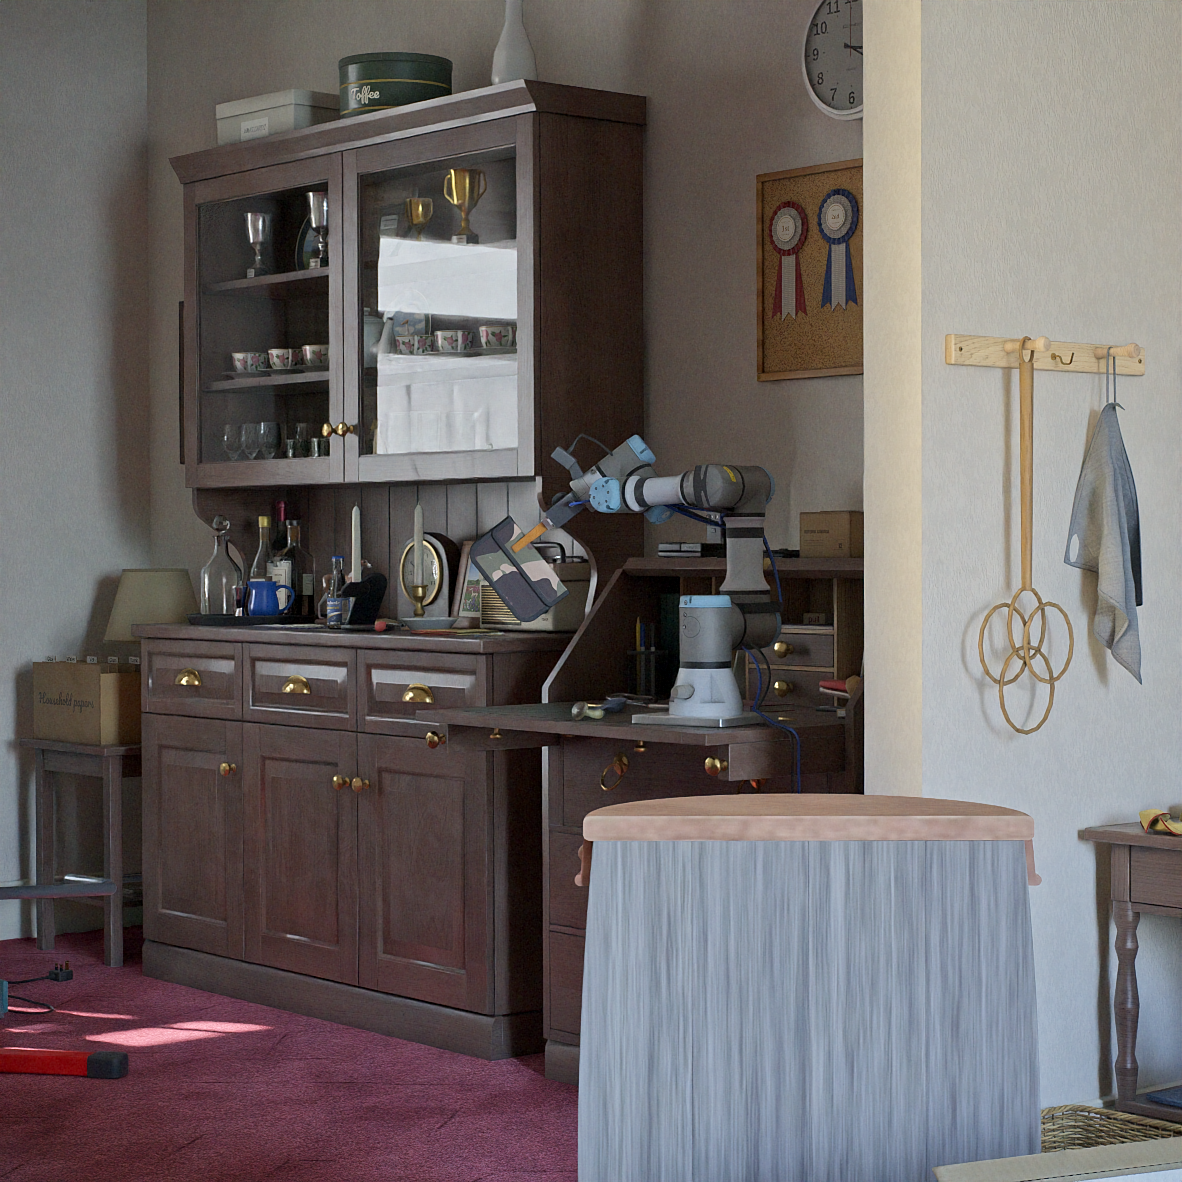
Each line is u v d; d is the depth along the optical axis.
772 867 2.760
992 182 3.977
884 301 3.936
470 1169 4.365
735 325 5.355
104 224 7.069
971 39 3.943
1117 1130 4.014
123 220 7.106
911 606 3.902
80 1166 4.397
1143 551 4.223
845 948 2.760
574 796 5.023
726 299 5.374
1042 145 4.051
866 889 2.758
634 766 4.885
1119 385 4.179
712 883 2.762
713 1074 2.765
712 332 5.408
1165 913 4.026
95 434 7.058
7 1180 4.302
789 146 5.226
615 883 2.765
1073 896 4.118
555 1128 4.669
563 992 5.057
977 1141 2.760
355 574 5.974
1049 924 4.082
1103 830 4.072
